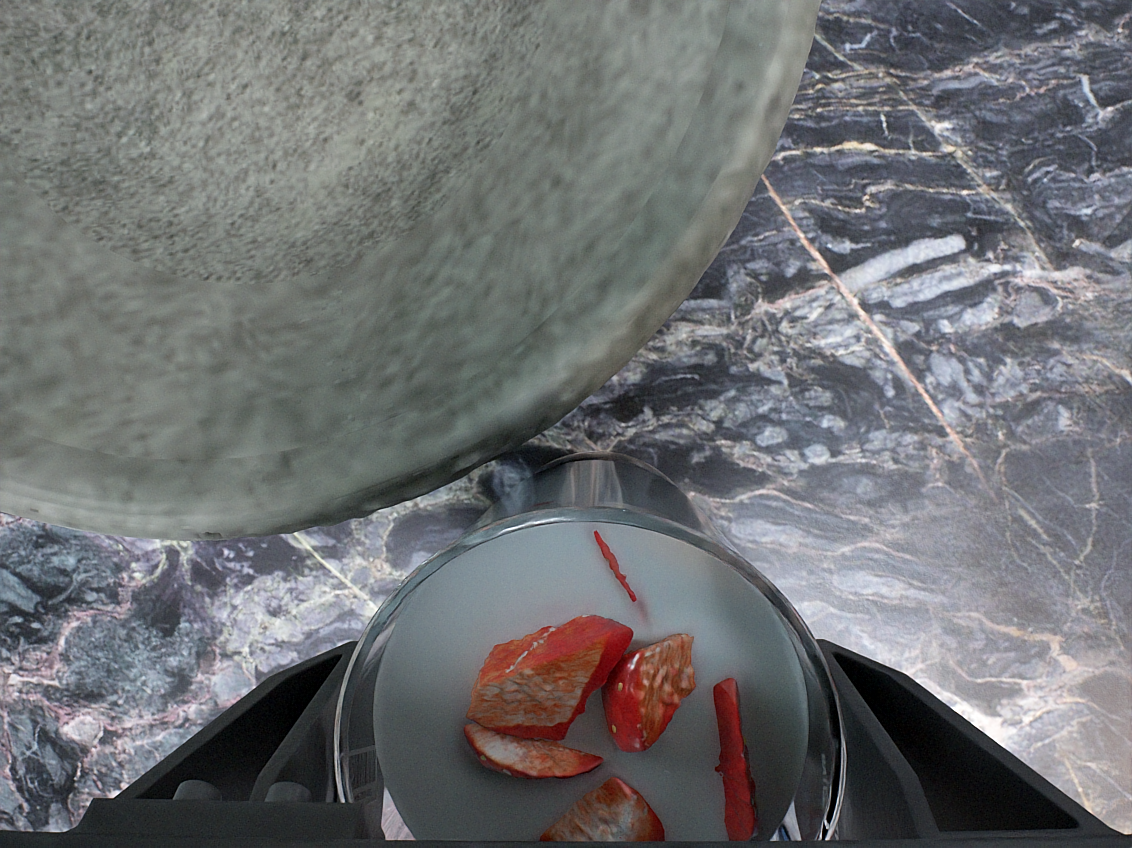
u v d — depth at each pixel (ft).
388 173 0.695
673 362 0.730
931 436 0.723
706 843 0.195
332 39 0.697
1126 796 0.738
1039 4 0.690
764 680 0.387
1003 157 0.701
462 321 0.584
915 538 0.731
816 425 0.728
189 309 0.646
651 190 0.540
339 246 0.674
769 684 0.387
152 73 0.707
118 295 0.645
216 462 0.565
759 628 0.385
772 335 0.724
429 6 0.691
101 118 0.706
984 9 0.693
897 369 0.720
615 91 0.579
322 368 0.602
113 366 0.609
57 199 0.670
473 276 0.600
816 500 0.733
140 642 0.777
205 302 0.651
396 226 0.664
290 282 0.660
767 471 0.733
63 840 0.199
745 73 0.507
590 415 0.737
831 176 0.711
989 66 0.696
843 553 0.735
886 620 0.738
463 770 0.398
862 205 0.711
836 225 0.713
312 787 0.335
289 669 0.390
